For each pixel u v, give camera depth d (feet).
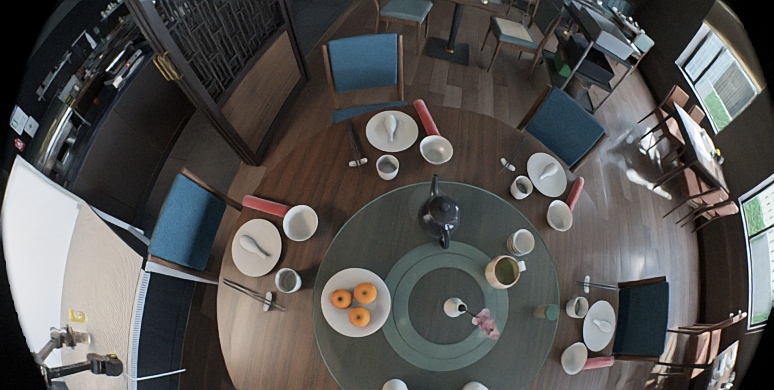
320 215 2.619
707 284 3.804
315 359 2.059
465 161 2.907
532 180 2.781
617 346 2.374
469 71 7.064
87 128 2.783
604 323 2.068
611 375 3.645
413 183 2.781
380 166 2.800
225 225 5.033
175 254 2.334
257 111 4.960
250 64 4.117
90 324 1.663
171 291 4.321
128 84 3.377
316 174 2.802
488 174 2.850
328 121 6.139
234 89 3.937
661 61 6.870
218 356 3.887
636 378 3.440
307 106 6.350
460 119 3.154
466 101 6.522
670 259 4.741
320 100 6.431
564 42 5.653
